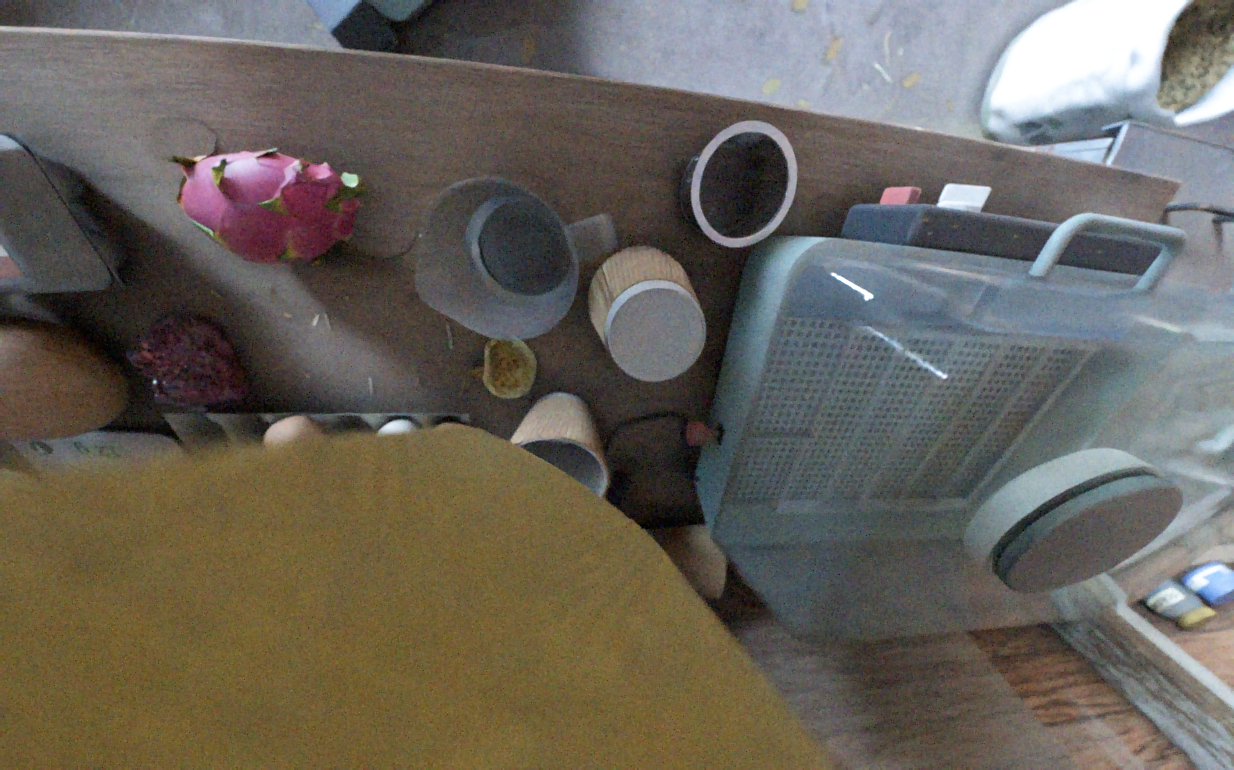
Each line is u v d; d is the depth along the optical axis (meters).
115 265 0.260
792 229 0.320
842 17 0.824
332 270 0.302
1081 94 0.751
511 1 0.761
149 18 0.709
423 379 0.366
